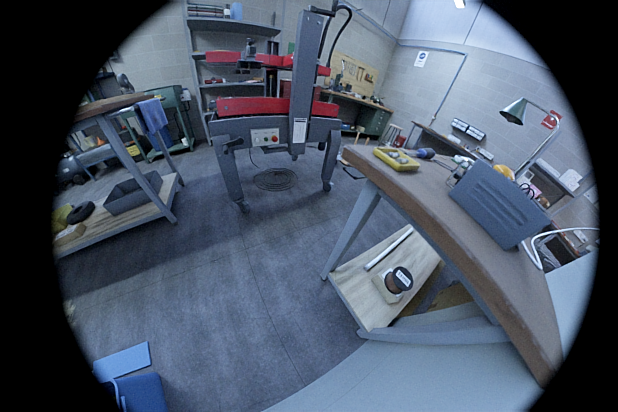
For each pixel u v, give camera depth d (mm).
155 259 614
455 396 121
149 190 539
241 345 507
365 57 1965
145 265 568
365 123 2964
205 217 909
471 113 1536
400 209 247
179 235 764
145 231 694
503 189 132
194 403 281
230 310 595
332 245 987
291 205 1161
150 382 234
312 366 513
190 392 304
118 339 287
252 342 529
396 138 2741
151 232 707
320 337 609
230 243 832
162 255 645
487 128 1431
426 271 773
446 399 127
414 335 292
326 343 594
